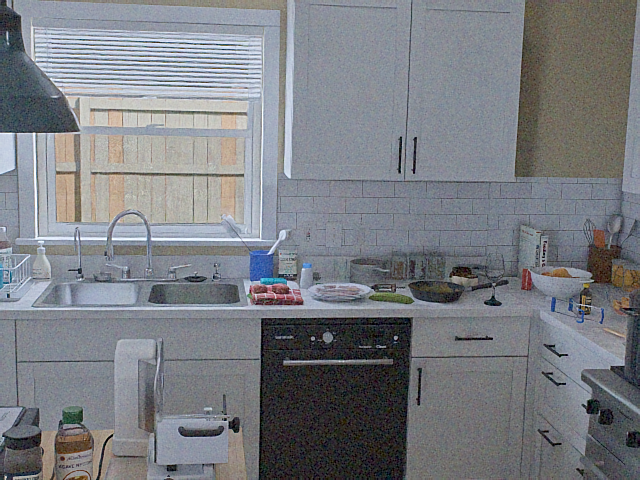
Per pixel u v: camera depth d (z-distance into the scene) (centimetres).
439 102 371.4
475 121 374.7
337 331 350.8
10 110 146.8
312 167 368.1
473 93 372.7
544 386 355.9
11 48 152.9
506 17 369.3
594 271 410.2
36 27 376.9
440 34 366.9
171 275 388.4
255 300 349.9
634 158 343.7
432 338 356.4
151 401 192.0
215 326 344.0
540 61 407.3
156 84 387.1
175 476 177.8
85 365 339.9
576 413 327.1
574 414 328.9
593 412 276.2
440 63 368.8
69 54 382.3
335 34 361.3
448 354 358.3
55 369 338.7
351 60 363.9
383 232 410.3
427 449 364.7
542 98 410.2
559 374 341.0
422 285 380.9
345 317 348.5
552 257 423.4
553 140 414.2
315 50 361.3
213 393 349.1
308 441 357.1
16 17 153.5
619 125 417.1
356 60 364.1
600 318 342.8
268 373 350.4
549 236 421.4
